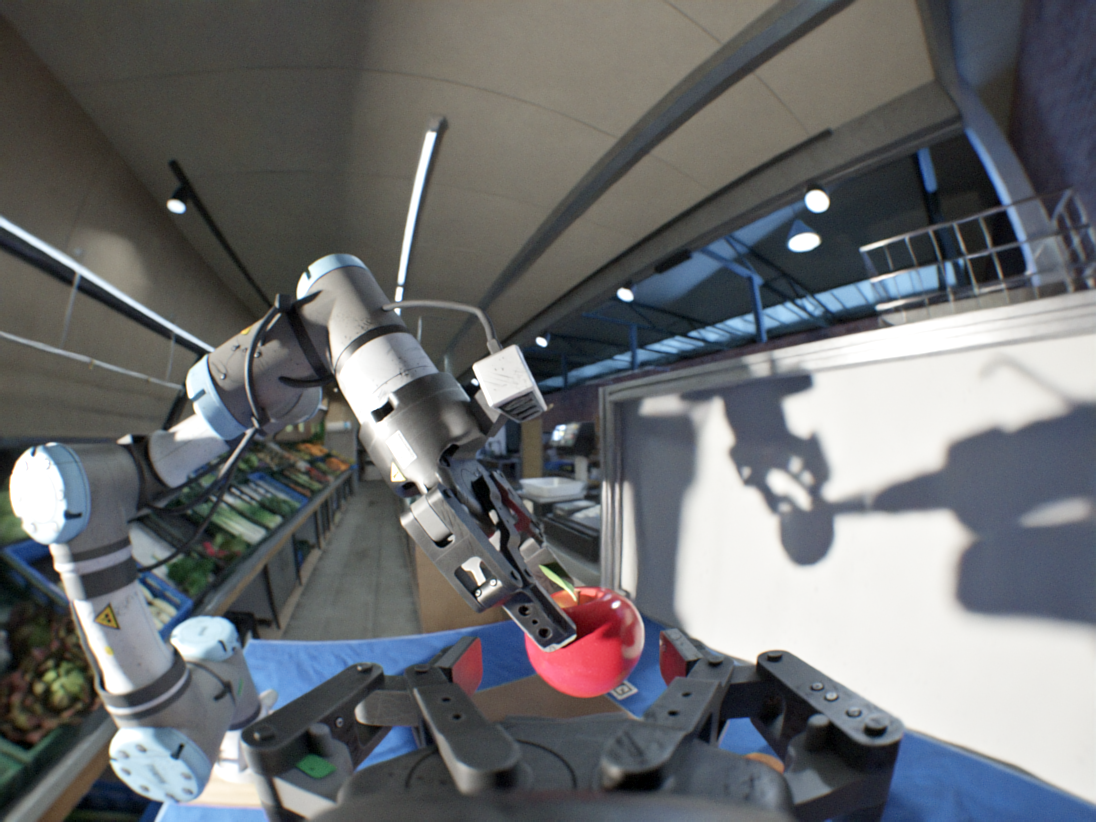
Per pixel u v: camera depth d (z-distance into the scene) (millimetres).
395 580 2746
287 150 914
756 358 481
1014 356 142
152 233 855
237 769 159
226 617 1510
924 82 327
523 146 1160
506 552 163
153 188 719
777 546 479
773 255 4462
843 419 387
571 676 154
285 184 1116
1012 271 1473
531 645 174
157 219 858
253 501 2209
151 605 605
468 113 954
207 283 1580
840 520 380
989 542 161
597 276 2372
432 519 139
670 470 720
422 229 1748
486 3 491
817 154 838
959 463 216
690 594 643
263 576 1625
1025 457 131
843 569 359
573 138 1112
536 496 1914
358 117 867
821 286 5168
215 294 1730
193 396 148
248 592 1556
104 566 104
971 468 199
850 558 350
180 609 693
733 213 1298
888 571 289
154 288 997
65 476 83
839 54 414
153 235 868
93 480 108
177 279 1203
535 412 236
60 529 75
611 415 853
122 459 151
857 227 3103
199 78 400
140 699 87
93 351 675
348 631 1793
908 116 439
